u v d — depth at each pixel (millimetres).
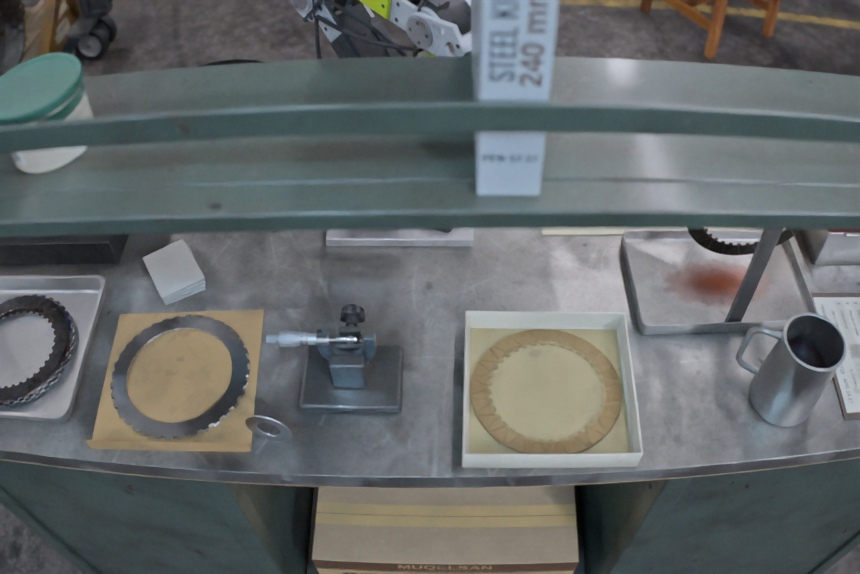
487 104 493
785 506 1103
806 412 870
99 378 970
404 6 872
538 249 1113
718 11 2883
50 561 1638
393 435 912
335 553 1326
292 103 657
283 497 1376
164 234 1153
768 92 665
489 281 1074
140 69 3104
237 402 940
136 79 699
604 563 1332
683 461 871
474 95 620
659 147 607
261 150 615
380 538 1347
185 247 1108
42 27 2928
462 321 1028
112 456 888
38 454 885
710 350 981
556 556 1311
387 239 1112
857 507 1147
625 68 687
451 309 1042
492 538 1342
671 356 977
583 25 3228
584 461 860
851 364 945
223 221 568
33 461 904
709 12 3346
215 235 1148
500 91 498
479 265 1095
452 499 1400
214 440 907
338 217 565
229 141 625
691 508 1077
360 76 682
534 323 1009
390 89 667
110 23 3171
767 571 1399
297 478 885
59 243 1070
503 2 446
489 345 994
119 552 1301
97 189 592
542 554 1315
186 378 970
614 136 617
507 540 1338
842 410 898
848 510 1153
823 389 839
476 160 573
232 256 1118
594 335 1000
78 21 3047
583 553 1544
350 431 917
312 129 509
